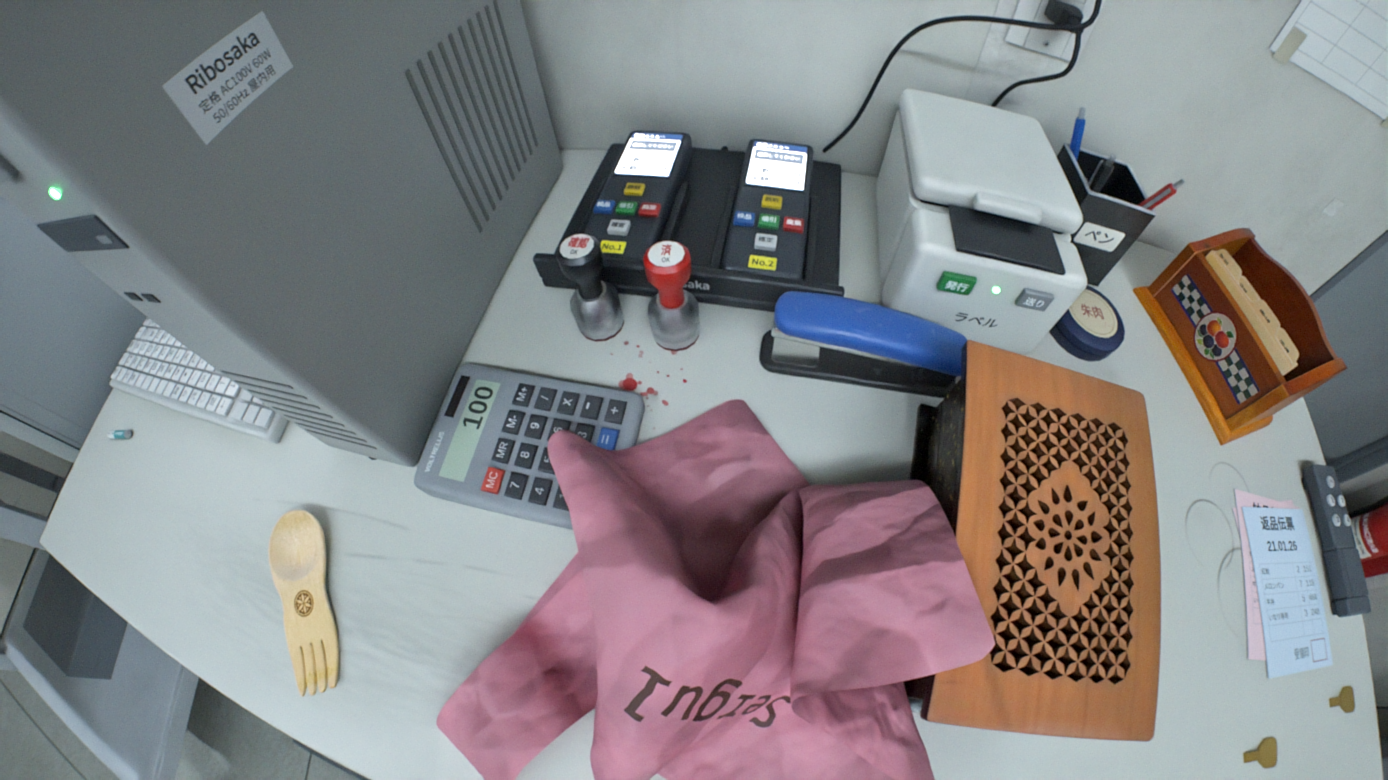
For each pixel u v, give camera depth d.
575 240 0.307
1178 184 0.288
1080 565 0.205
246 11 0.121
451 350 0.342
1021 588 0.205
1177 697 0.236
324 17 0.159
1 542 0.743
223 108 0.128
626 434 0.323
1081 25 0.236
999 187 0.292
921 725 0.246
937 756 0.237
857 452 0.330
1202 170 0.347
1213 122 0.302
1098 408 0.246
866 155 0.453
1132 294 0.406
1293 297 0.284
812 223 0.392
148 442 0.325
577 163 0.481
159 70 0.097
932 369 0.321
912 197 0.316
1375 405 0.599
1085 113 0.348
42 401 0.285
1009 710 0.176
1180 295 0.357
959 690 0.182
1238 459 0.320
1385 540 0.628
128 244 0.109
